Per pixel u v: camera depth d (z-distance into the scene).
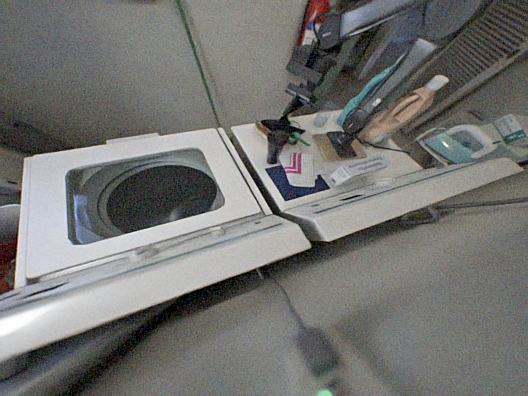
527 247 0.210
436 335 0.131
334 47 0.409
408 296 0.188
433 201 0.342
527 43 1.128
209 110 1.401
